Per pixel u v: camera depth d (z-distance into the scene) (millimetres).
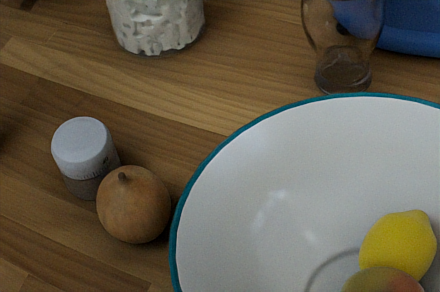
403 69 796
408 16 785
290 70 787
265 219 595
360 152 629
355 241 611
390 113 617
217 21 842
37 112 718
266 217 596
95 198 636
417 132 618
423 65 801
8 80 749
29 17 833
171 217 634
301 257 592
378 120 620
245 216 582
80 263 585
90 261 588
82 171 608
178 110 735
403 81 782
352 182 630
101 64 779
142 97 746
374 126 622
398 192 628
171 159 686
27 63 772
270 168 601
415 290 503
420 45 789
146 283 578
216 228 551
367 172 632
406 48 792
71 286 565
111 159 632
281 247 590
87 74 766
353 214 621
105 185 590
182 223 510
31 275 566
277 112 594
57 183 650
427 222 581
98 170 618
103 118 719
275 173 605
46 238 600
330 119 615
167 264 596
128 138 702
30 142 685
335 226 614
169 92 753
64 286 564
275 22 845
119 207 575
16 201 627
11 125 700
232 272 549
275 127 596
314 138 616
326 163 625
